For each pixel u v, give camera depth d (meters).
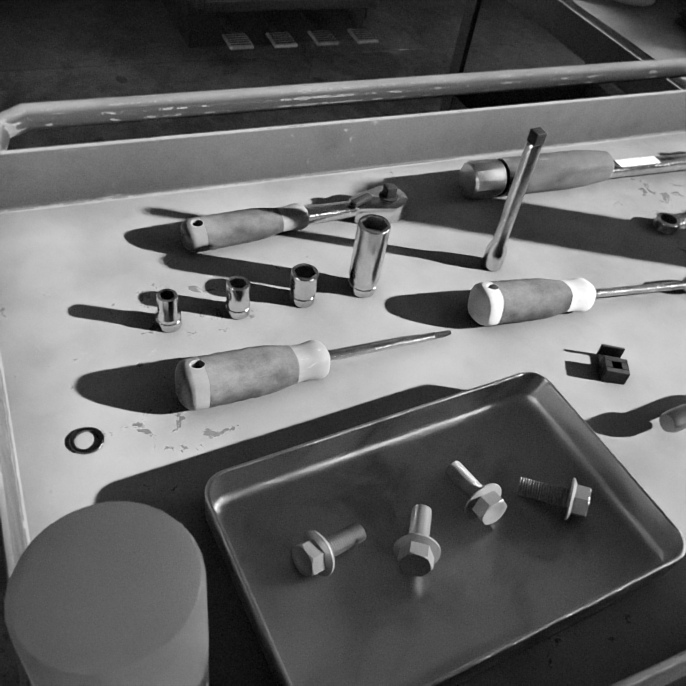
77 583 0.185
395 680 0.362
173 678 0.193
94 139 2.060
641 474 0.477
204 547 0.399
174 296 0.491
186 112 0.635
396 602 0.390
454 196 0.674
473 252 0.618
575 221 0.673
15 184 0.559
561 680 0.376
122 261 0.550
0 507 0.344
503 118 0.708
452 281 0.588
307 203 0.634
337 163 0.668
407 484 0.443
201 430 0.453
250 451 0.447
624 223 0.682
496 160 0.665
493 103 1.645
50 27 2.489
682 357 0.562
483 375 0.520
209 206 0.612
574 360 0.543
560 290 0.555
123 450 0.435
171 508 0.413
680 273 0.639
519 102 1.674
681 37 1.317
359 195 0.624
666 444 0.498
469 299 0.551
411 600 0.392
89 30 2.513
